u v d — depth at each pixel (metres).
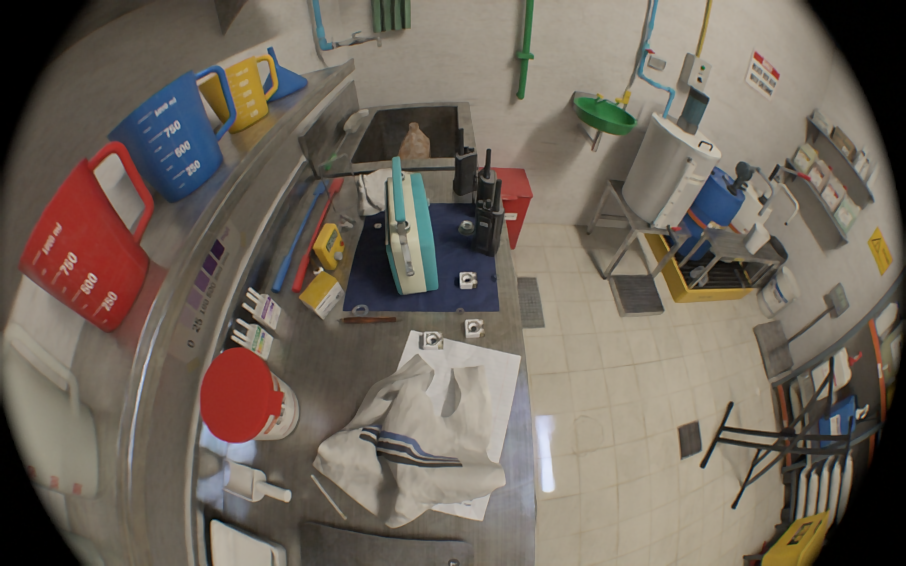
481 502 0.356
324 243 0.552
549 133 1.304
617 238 1.802
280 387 0.385
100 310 0.112
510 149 1.409
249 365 0.352
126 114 0.160
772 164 1.019
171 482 0.229
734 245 1.107
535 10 0.767
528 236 1.811
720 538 0.576
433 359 0.496
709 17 0.463
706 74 0.722
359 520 0.337
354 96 1.070
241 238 0.511
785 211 1.142
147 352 0.124
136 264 0.152
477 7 0.783
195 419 0.337
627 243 1.313
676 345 1.328
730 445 0.913
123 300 0.136
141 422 0.103
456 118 1.161
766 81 0.557
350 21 0.811
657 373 1.251
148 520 0.138
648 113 1.090
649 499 0.879
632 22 0.698
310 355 0.501
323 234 0.565
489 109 1.217
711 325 1.373
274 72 0.324
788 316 1.168
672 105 1.005
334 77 0.425
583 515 0.901
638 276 1.559
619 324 1.434
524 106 1.188
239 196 0.239
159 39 0.148
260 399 0.324
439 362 0.493
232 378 0.338
